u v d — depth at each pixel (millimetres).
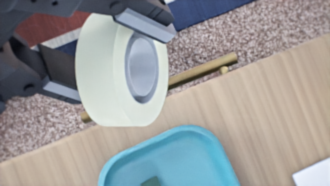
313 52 666
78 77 344
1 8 284
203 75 751
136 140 667
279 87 665
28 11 304
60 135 1470
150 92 373
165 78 382
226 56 751
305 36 1466
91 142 668
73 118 1471
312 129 664
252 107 665
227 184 654
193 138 656
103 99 343
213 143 645
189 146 660
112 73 336
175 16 1467
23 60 340
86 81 343
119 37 341
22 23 1473
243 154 664
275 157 664
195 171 660
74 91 355
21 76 331
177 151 661
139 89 370
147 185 656
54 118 1472
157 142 647
